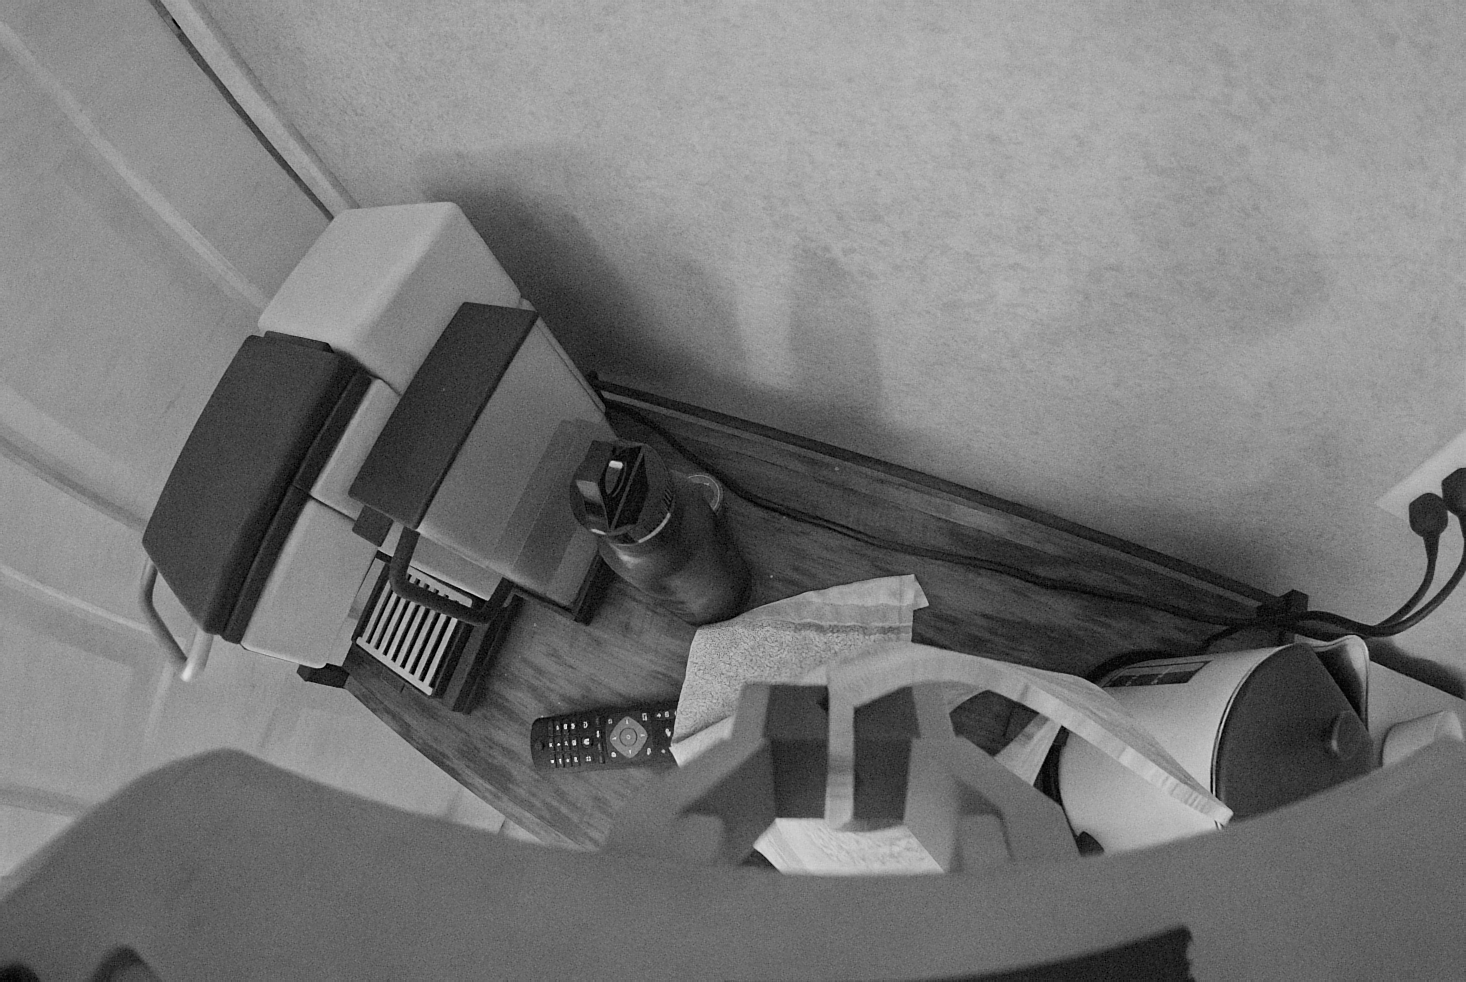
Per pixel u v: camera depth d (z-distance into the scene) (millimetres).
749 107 256
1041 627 423
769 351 465
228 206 399
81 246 263
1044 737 178
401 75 299
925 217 276
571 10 226
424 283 325
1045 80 176
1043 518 414
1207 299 223
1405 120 77
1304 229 155
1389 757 273
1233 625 348
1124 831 261
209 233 392
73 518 324
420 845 51
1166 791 102
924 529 477
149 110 266
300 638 301
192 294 403
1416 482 195
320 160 425
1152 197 196
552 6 226
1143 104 161
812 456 616
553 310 552
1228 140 149
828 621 449
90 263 279
